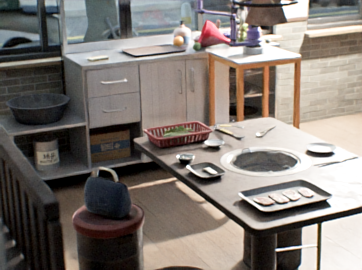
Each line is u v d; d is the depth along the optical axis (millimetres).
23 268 1698
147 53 4894
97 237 3120
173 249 3875
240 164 3054
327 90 6205
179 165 3058
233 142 3351
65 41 4931
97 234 3114
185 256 3791
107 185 3182
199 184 2835
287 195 2670
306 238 3968
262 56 4668
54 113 4650
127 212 3210
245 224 2471
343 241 3920
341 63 6193
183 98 4953
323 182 2823
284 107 6054
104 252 3151
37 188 1519
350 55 6214
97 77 4638
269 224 2451
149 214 4343
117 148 4979
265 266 3177
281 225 2448
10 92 5003
